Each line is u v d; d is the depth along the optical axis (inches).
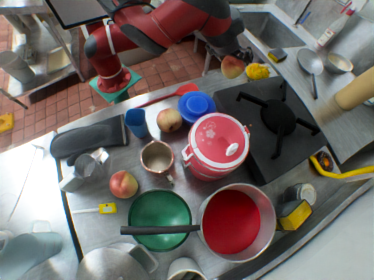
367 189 19.40
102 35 21.84
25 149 21.36
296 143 21.41
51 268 15.92
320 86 30.98
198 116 21.69
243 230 18.50
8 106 63.73
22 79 56.27
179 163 22.43
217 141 16.58
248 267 16.08
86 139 21.63
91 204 19.55
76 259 16.63
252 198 19.77
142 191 20.76
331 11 34.11
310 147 21.36
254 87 24.54
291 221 15.17
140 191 20.74
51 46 68.13
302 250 15.31
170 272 13.89
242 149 16.63
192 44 84.05
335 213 16.92
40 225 17.62
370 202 16.40
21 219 17.63
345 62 32.78
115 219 19.17
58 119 62.64
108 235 18.32
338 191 21.53
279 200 21.25
